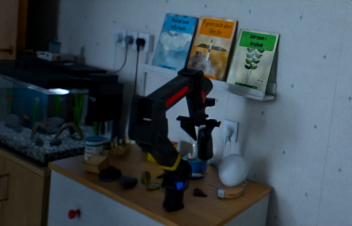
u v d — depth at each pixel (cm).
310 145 126.1
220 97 143.2
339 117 121.0
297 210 128.9
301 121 127.4
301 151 127.7
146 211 100.6
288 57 129.2
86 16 179.7
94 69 159.3
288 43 129.0
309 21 125.2
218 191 116.1
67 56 171.1
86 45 180.2
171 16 152.5
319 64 123.8
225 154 142.7
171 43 148.9
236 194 117.5
